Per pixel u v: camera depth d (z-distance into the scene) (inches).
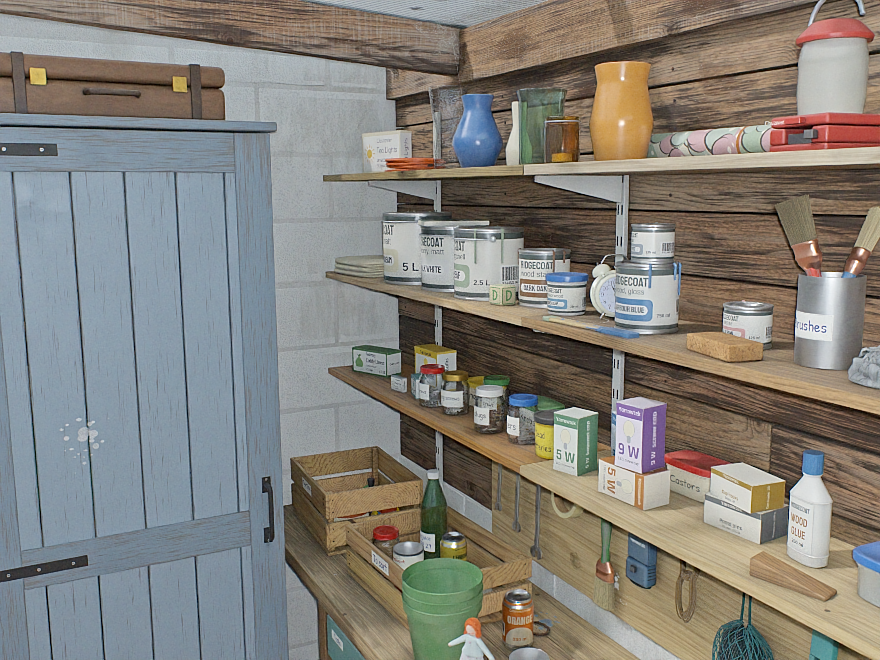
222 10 76.97
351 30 82.79
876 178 49.62
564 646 72.38
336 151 103.25
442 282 81.80
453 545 82.22
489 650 71.82
